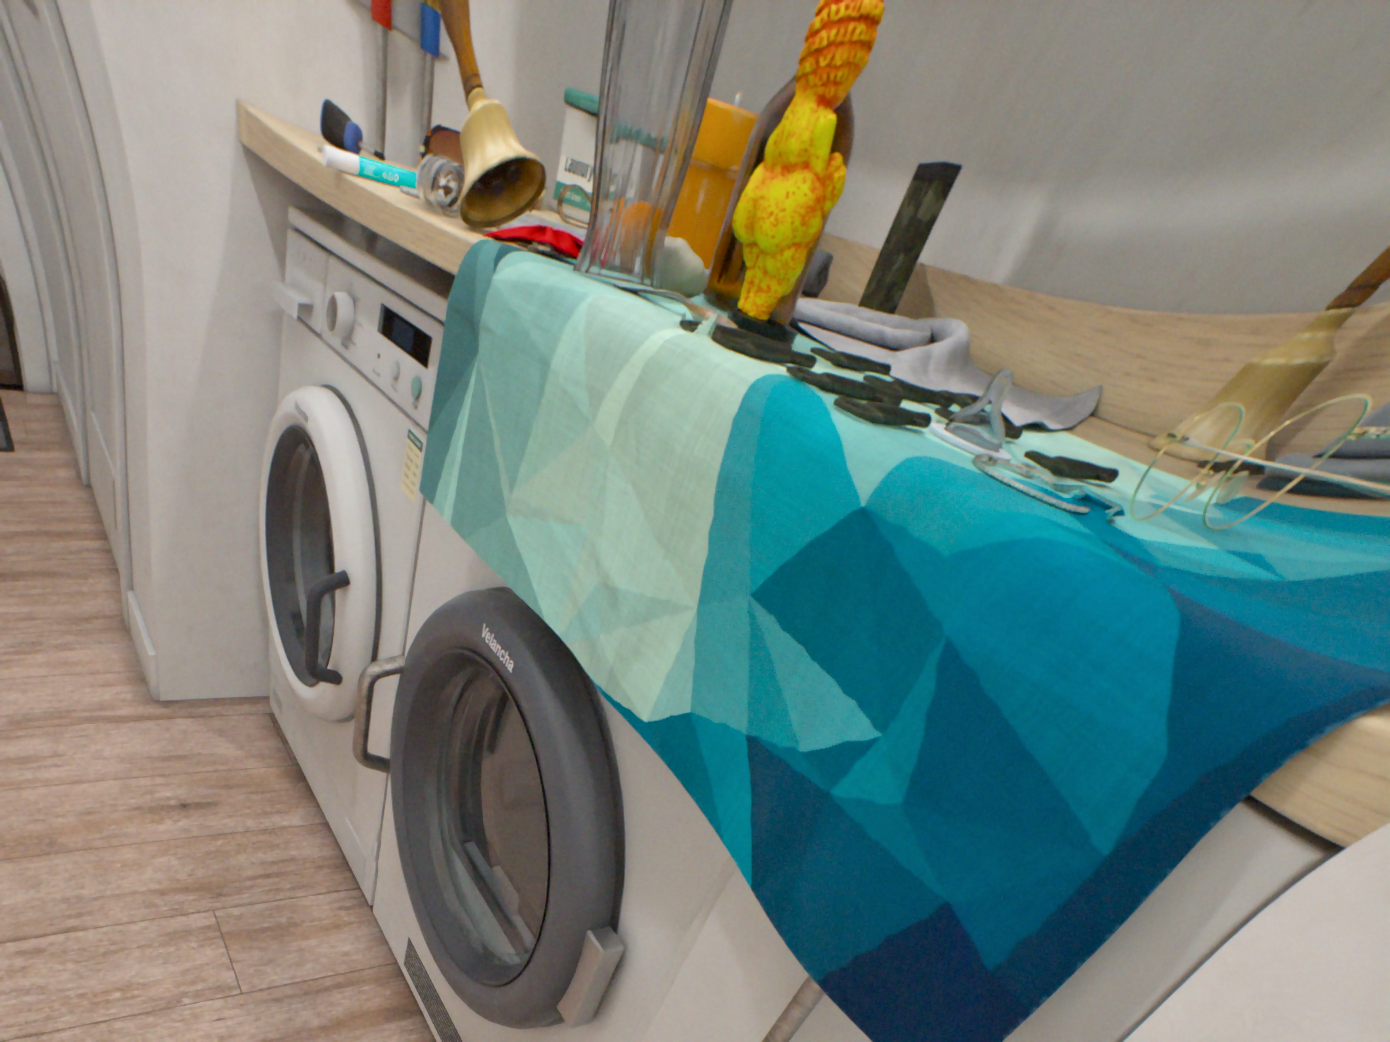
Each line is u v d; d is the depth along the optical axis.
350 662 1.141
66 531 2.093
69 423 2.508
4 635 1.721
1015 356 0.889
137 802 1.461
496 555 0.696
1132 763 0.305
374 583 1.080
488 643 0.764
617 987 0.766
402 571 1.020
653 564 0.524
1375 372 0.709
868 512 0.391
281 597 1.383
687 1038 0.613
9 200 2.464
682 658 0.519
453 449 0.723
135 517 1.578
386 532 1.041
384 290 0.924
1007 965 0.355
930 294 0.957
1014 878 0.348
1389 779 0.262
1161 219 0.809
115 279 1.365
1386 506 0.587
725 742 0.496
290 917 1.354
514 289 0.606
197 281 1.207
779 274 0.567
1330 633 0.331
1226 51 0.797
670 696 0.535
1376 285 0.671
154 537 1.456
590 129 1.067
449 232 0.691
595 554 0.583
